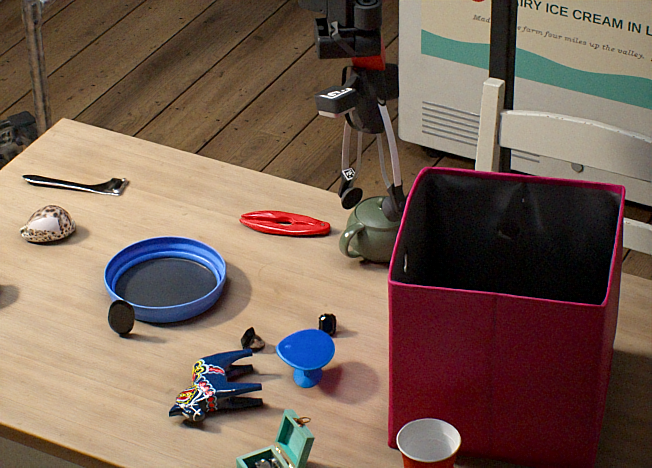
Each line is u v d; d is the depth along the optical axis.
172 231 2.960
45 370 2.683
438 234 2.641
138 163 3.126
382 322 2.755
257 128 4.611
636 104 4.065
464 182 2.591
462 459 2.506
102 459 2.526
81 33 5.030
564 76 4.119
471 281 2.672
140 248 2.888
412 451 2.421
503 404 2.443
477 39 4.183
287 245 2.921
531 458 2.483
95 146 3.173
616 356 2.676
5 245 2.940
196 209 3.009
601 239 2.592
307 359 2.610
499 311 2.363
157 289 2.826
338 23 2.766
